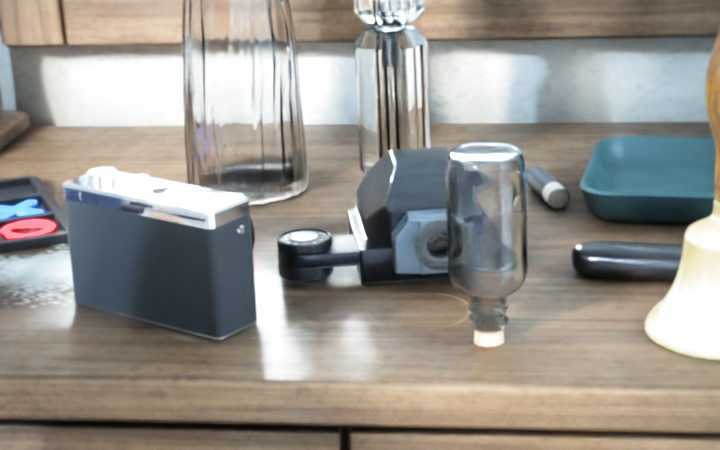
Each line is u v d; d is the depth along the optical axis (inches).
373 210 37.54
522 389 31.93
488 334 33.64
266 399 32.72
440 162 38.22
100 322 36.01
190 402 32.98
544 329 34.45
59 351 34.57
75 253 36.58
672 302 33.57
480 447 32.82
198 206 34.22
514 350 33.49
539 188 42.32
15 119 50.57
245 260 34.86
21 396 33.49
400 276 37.34
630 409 31.67
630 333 34.04
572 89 50.10
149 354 34.19
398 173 37.92
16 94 52.74
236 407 32.87
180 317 35.13
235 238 34.49
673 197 39.70
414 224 36.35
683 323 33.09
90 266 36.41
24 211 43.01
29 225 42.13
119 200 35.24
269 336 34.80
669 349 33.17
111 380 33.19
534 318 35.05
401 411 32.38
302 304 36.45
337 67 50.94
